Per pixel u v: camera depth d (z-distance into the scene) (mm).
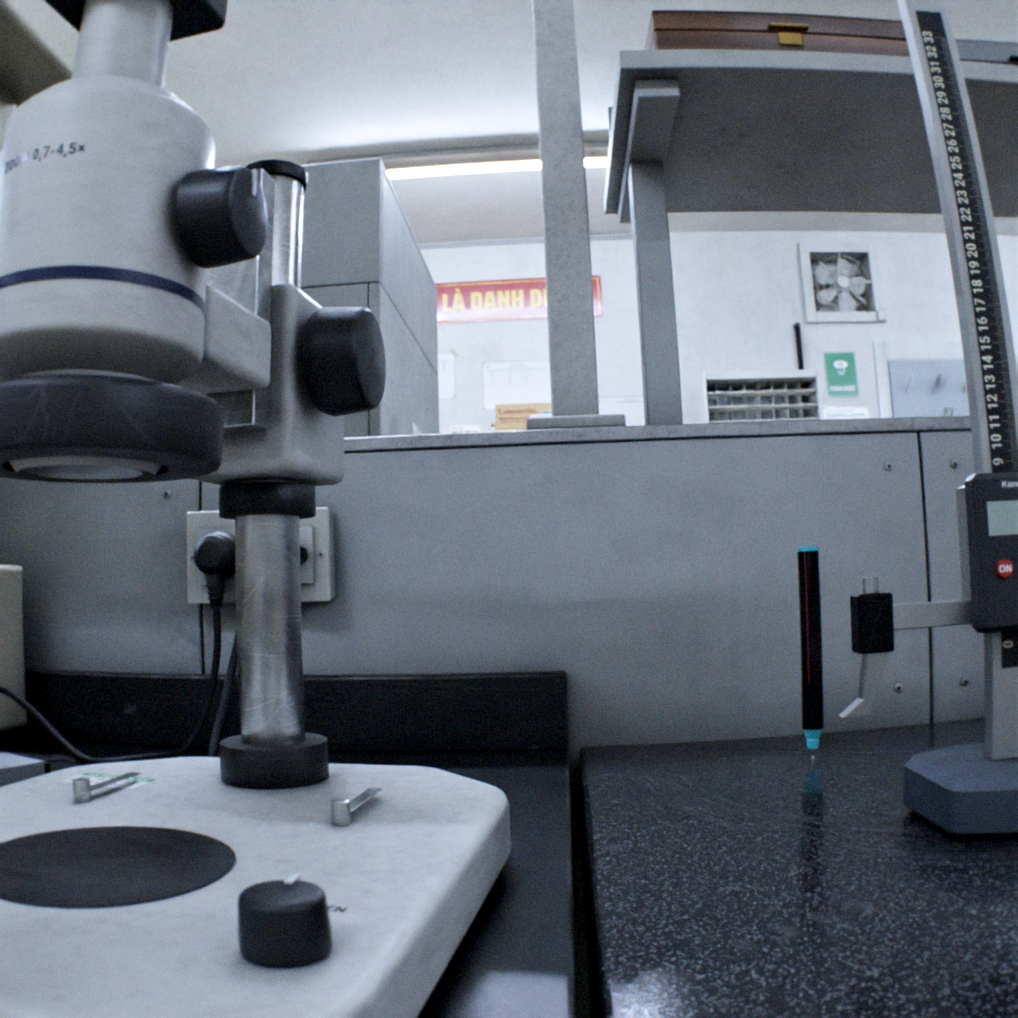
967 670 666
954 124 419
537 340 3982
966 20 2213
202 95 2622
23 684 668
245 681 409
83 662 712
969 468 682
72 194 253
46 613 719
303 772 399
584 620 690
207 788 390
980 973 228
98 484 727
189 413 268
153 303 266
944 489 682
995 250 411
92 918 218
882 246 3928
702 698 678
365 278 872
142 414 253
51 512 727
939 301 3885
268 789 391
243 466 389
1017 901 278
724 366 3918
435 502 707
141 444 252
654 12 645
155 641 710
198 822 329
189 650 707
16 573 671
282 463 386
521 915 321
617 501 698
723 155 779
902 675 670
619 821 452
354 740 668
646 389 738
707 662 681
